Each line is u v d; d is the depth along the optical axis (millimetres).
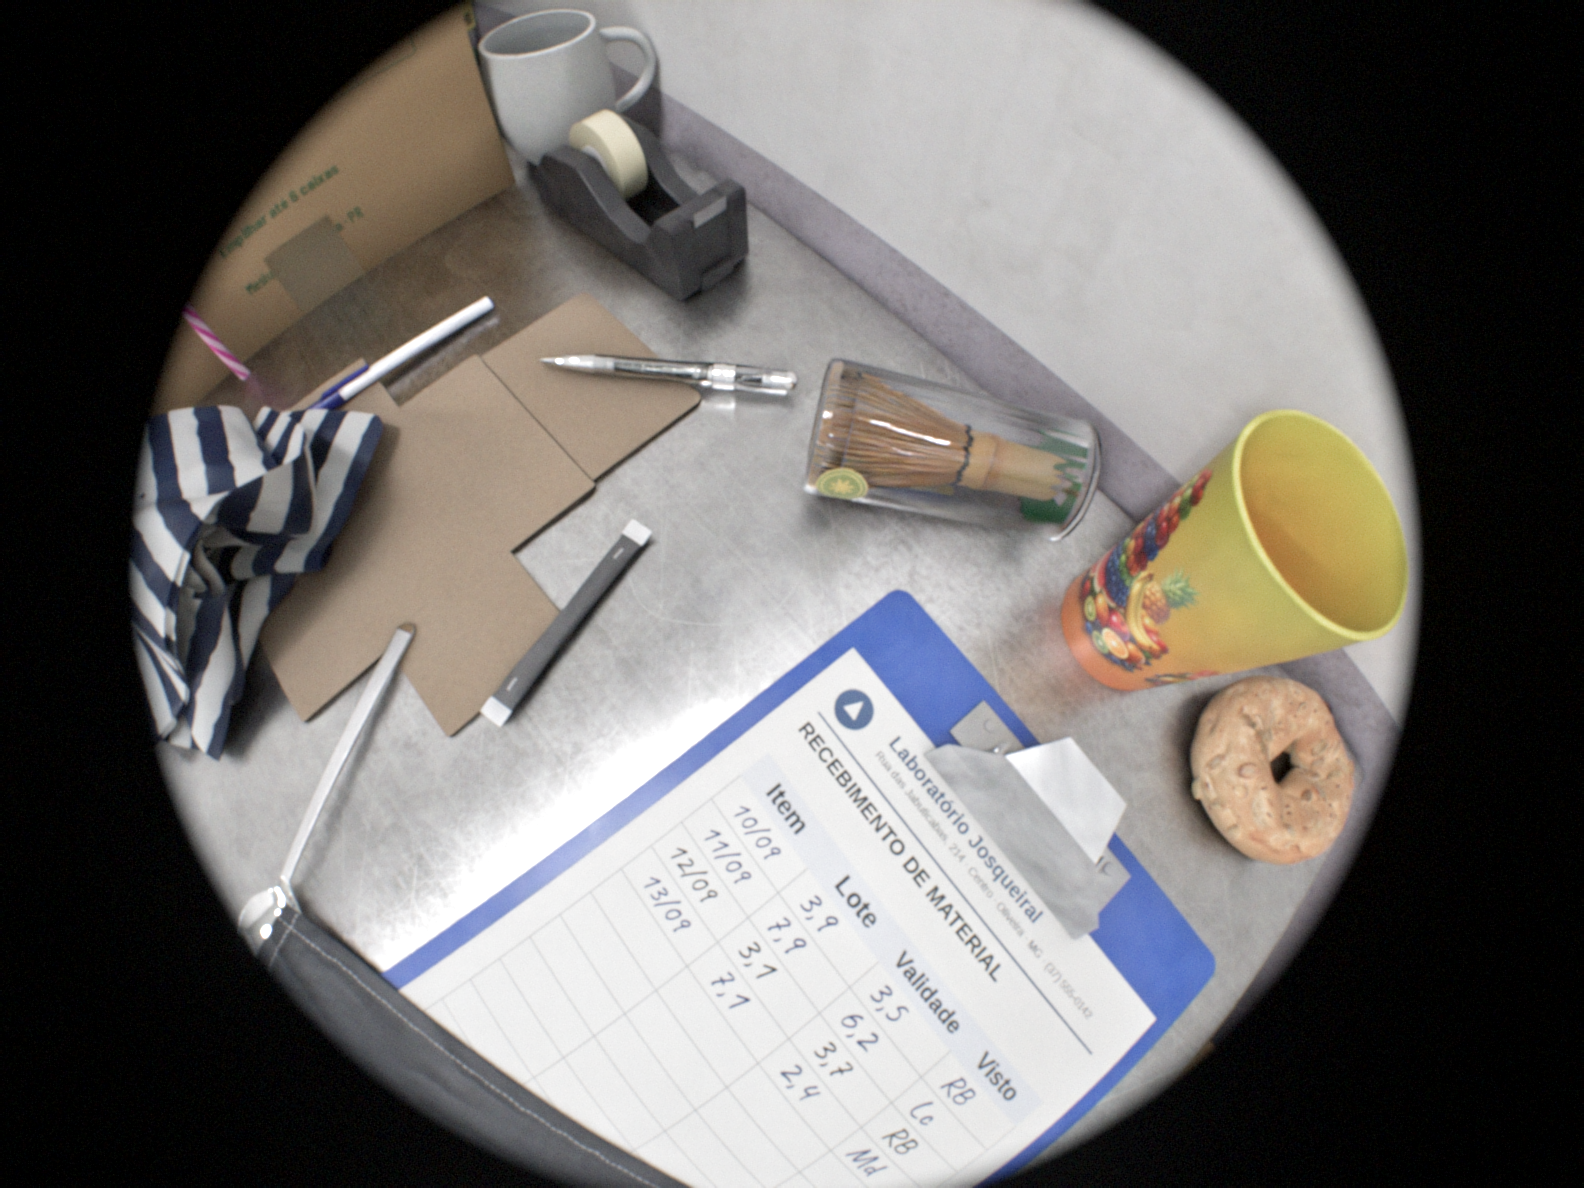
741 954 211
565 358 300
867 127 274
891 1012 205
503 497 279
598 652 256
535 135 339
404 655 249
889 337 330
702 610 265
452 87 293
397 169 307
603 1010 201
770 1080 194
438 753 237
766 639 262
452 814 228
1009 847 225
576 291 335
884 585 273
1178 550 182
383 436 291
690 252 307
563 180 323
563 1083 190
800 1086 194
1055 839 220
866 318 335
